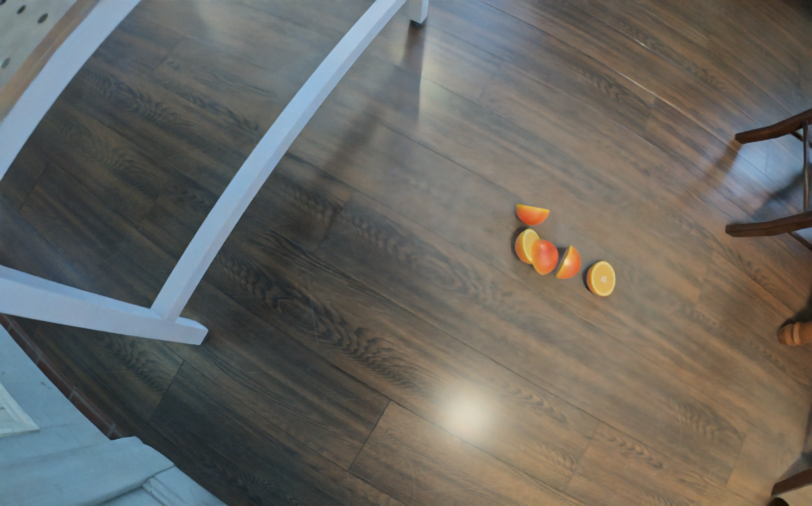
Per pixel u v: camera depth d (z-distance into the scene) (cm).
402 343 91.8
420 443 86.9
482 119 105.0
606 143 104.4
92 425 83.9
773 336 92.7
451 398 89.2
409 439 87.1
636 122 106.4
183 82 107.3
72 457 60.8
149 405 87.1
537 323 93.2
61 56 29.2
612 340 92.4
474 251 96.8
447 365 90.9
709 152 105.2
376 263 95.8
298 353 90.9
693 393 89.4
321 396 88.9
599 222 99.1
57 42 27.3
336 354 91.0
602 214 99.6
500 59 109.9
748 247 98.5
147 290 93.4
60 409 79.3
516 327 92.9
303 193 99.5
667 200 101.0
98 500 55.8
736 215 100.7
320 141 102.8
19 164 101.5
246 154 101.8
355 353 91.2
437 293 94.5
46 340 89.6
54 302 42.7
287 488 83.9
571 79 109.0
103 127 104.1
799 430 86.3
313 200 99.1
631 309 94.2
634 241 98.1
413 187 100.2
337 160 101.6
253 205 98.7
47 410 74.8
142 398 87.4
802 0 129.2
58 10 26.4
